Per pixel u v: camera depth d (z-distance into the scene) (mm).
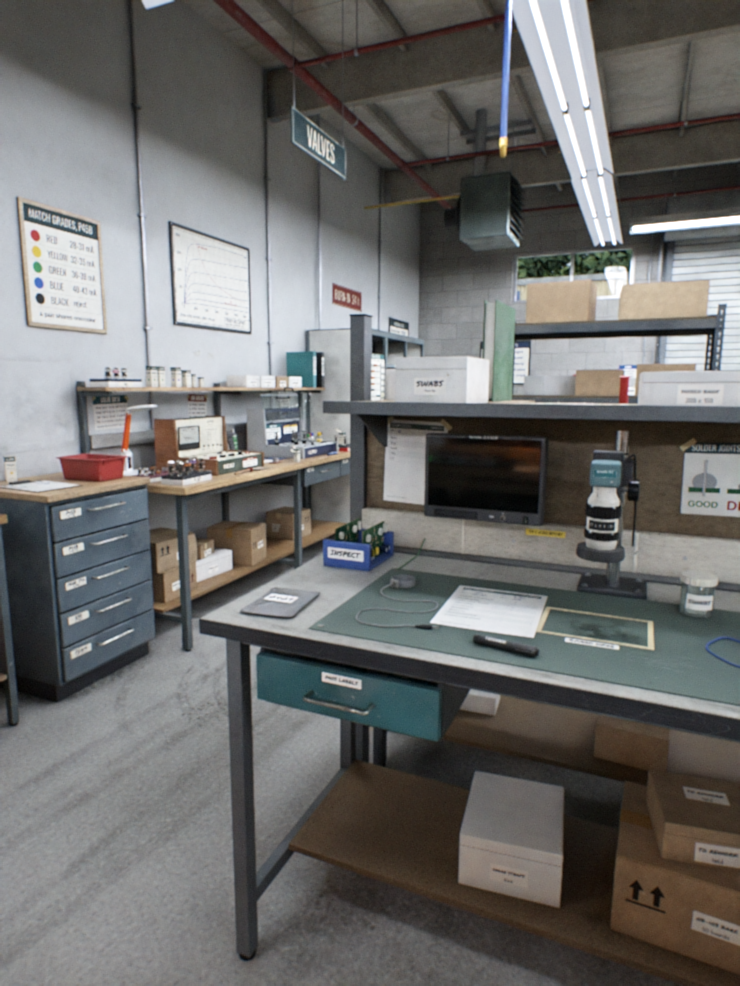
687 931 1349
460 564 1804
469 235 5605
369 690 1274
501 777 1751
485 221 5531
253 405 4981
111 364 3630
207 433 3956
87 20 3317
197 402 4349
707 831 1346
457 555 1882
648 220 6035
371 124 5797
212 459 3580
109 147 3507
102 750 2449
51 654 2765
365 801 1861
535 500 1626
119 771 2316
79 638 2832
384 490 2017
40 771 2314
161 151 3873
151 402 3916
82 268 3385
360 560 1734
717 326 3301
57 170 3216
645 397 1440
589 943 1387
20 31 2980
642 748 2012
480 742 2173
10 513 2735
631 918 1399
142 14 3657
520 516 1648
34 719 2675
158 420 3687
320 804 1847
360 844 1685
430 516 1756
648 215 7115
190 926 1651
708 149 5762
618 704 1037
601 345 7517
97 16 3373
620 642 1247
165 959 1556
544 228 7579
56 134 3196
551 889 1480
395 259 7491
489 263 7900
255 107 4726
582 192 5091
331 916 1684
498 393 1931
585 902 1498
